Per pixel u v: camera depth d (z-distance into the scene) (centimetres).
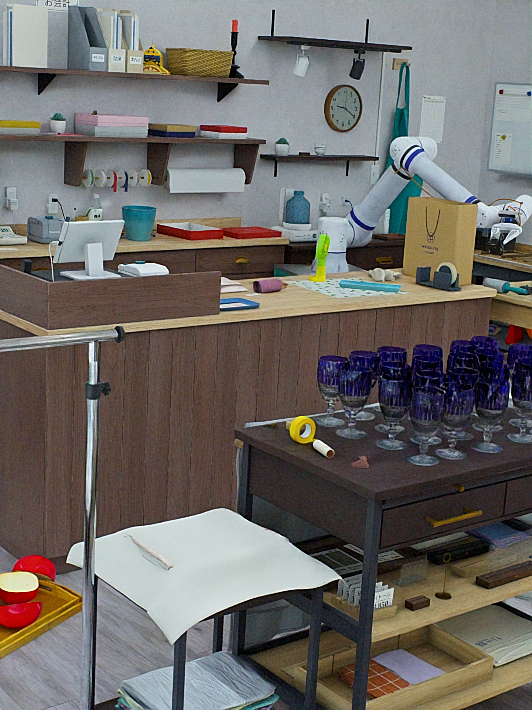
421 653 335.1
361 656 282.6
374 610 291.9
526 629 347.9
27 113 593.3
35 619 373.1
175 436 435.4
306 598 297.5
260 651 331.8
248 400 453.0
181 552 268.9
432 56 752.8
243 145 667.2
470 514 288.7
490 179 795.5
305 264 650.9
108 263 588.9
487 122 792.8
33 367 405.5
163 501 438.5
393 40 730.0
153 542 275.0
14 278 408.8
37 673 351.2
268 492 307.4
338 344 475.4
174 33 634.8
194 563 265.1
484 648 336.6
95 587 287.8
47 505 408.2
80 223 427.7
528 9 756.9
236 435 311.9
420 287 517.9
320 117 708.0
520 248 766.2
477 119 789.8
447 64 762.3
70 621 385.3
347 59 711.1
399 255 711.5
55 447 405.2
